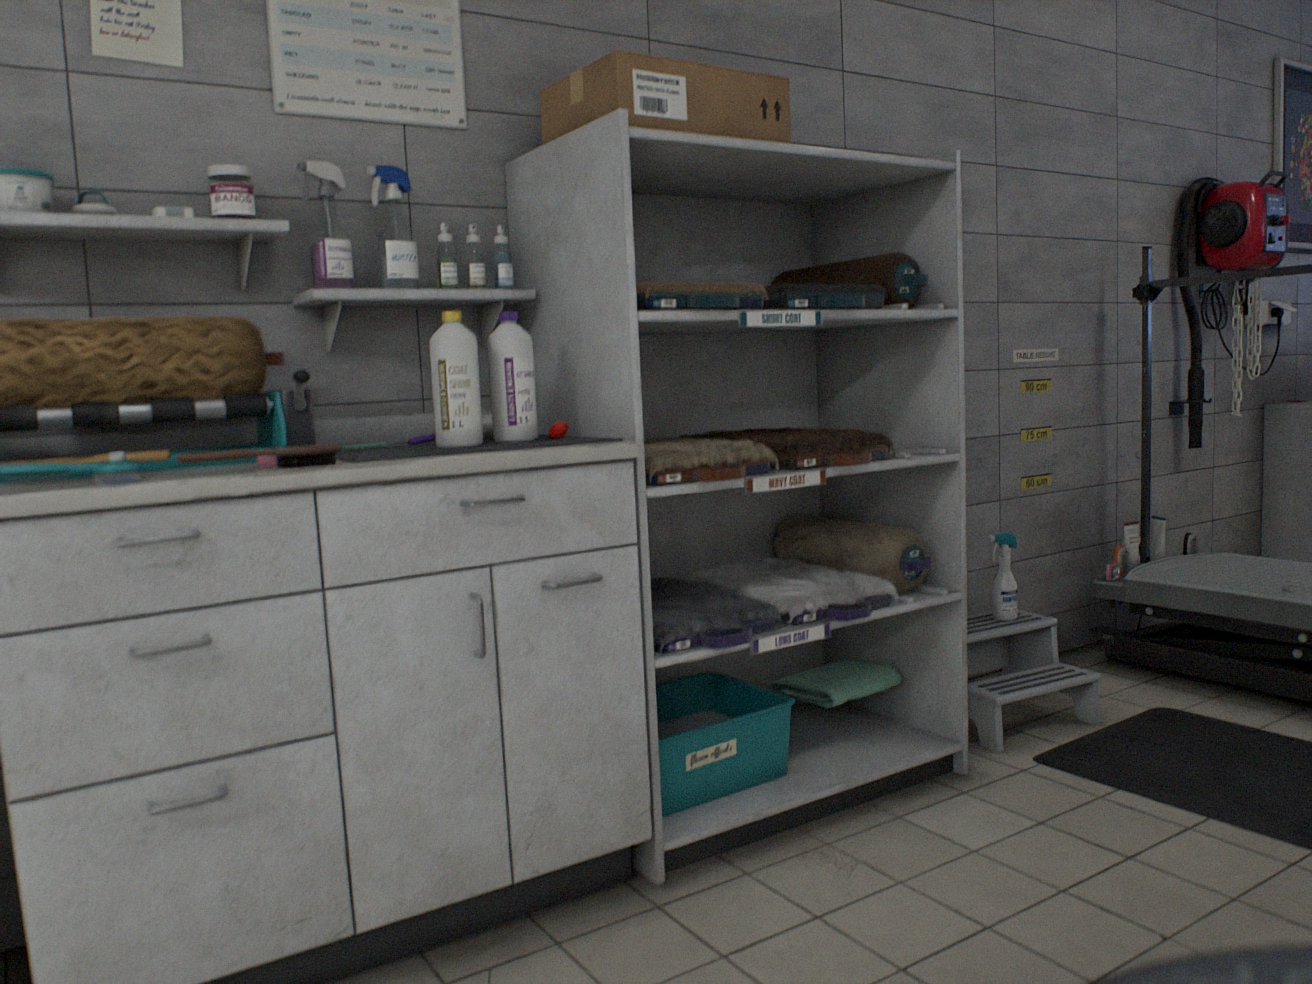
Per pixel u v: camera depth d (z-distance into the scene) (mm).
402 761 1645
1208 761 2389
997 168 3034
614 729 1857
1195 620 2937
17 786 1355
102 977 1428
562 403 2082
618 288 1852
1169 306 3560
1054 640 2800
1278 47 3830
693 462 1936
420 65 2081
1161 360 3557
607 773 1856
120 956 1439
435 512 1644
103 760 1410
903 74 2804
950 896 1862
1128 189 3385
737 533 2599
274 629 1522
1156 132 3448
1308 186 4003
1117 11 3289
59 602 1367
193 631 1461
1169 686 2977
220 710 1489
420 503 1629
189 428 1890
